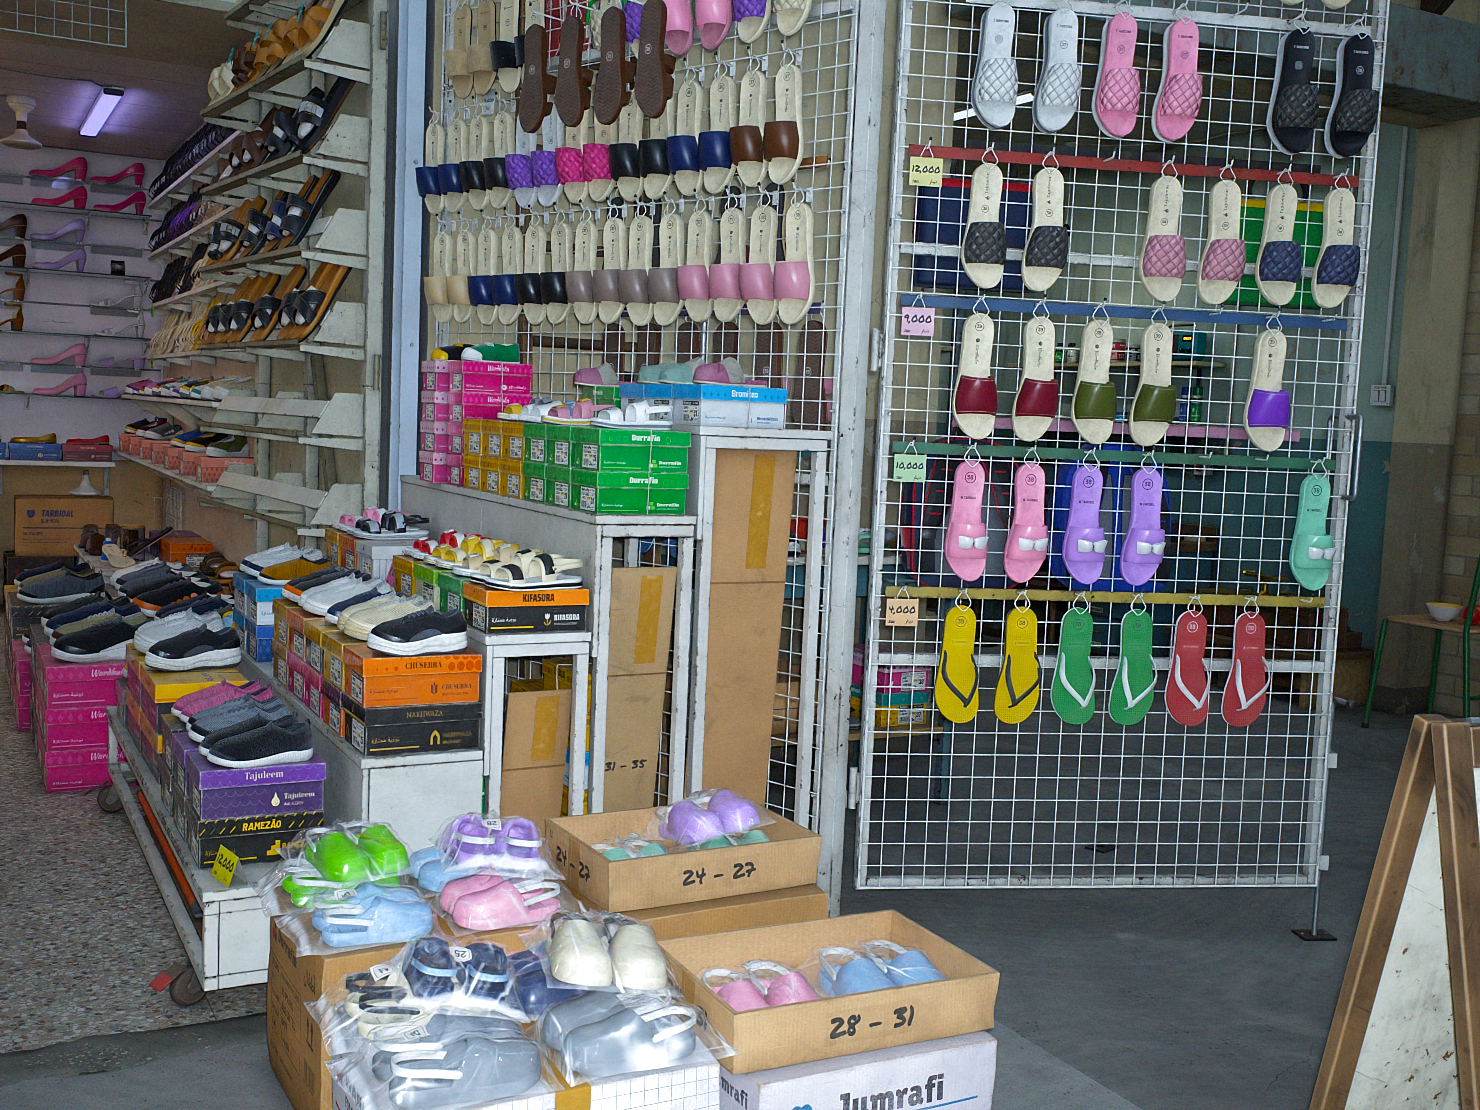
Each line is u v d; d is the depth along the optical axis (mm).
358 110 4292
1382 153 6424
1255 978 3132
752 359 4609
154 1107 2361
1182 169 3166
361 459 4200
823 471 3096
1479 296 6154
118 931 3116
